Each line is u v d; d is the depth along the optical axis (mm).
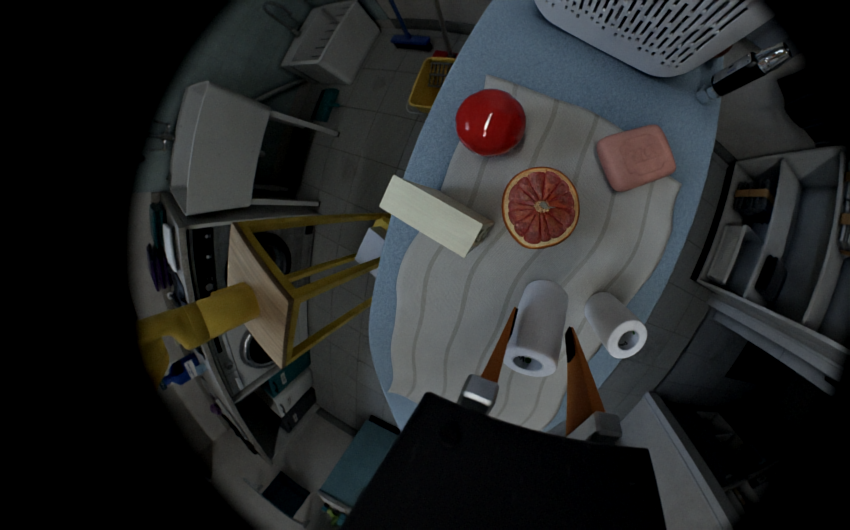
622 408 1298
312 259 1256
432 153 224
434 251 244
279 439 1026
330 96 1016
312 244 1232
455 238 140
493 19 182
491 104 155
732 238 875
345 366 1428
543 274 239
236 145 468
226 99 329
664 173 181
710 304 1044
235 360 667
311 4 561
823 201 334
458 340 264
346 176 1120
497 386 76
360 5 635
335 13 670
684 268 1060
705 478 460
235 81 480
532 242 225
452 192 229
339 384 1495
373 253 929
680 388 1235
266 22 415
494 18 181
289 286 337
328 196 1155
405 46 889
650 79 181
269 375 932
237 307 270
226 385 573
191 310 166
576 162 212
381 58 953
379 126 1048
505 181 223
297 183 1157
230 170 485
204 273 463
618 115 197
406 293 254
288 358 384
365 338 1335
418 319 263
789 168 463
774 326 544
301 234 1083
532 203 219
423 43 838
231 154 461
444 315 259
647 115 193
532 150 214
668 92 181
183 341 132
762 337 648
